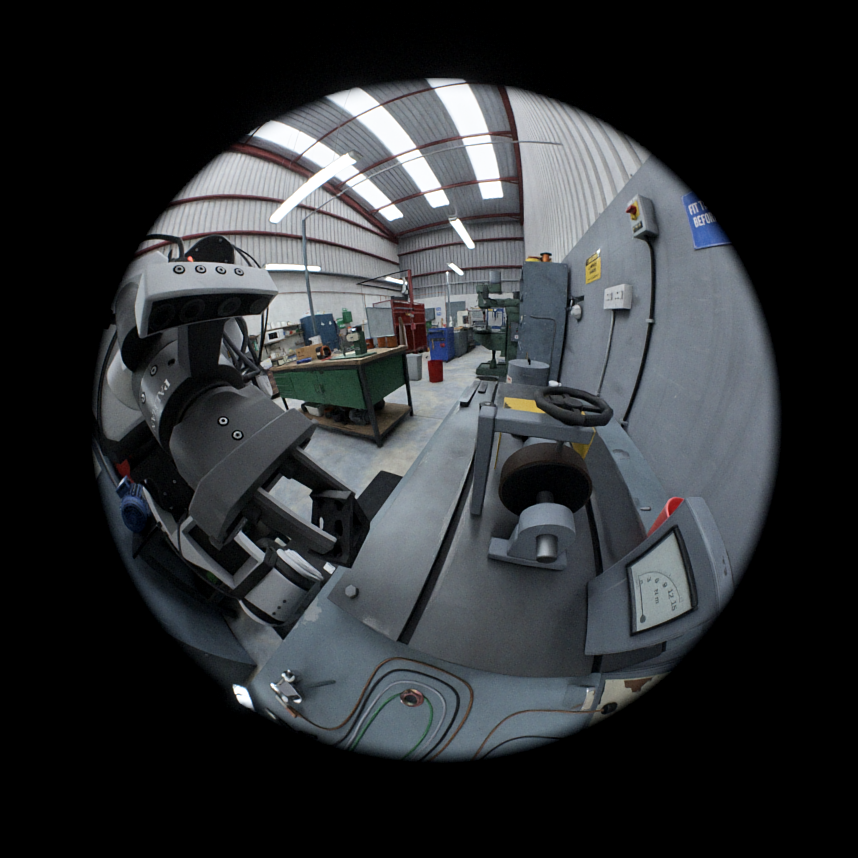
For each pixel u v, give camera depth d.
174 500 0.137
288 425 0.115
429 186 3.661
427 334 6.765
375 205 4.440
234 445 0.077
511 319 3.094
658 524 0.176
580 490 0.197
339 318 5.469
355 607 0.171
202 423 0.064
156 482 0.101
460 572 0.218
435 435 0.605
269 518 0.084
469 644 0.130
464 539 0.265
